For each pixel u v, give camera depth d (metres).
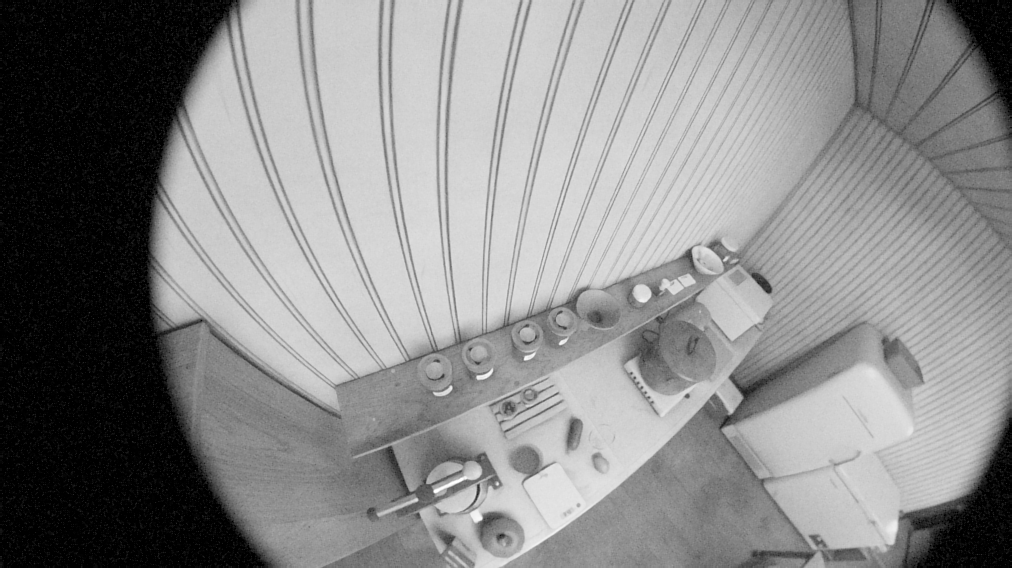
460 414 0.517
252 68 0.098
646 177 0.581
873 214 1.362
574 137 0.391
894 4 0.288
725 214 1.139
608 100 0.369
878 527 0.929
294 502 0.200
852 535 1.096
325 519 0.244
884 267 1.361
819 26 0.461
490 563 0.605
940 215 0.979
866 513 1.018
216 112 0.092
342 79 0.162
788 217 1.892
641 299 0.873
